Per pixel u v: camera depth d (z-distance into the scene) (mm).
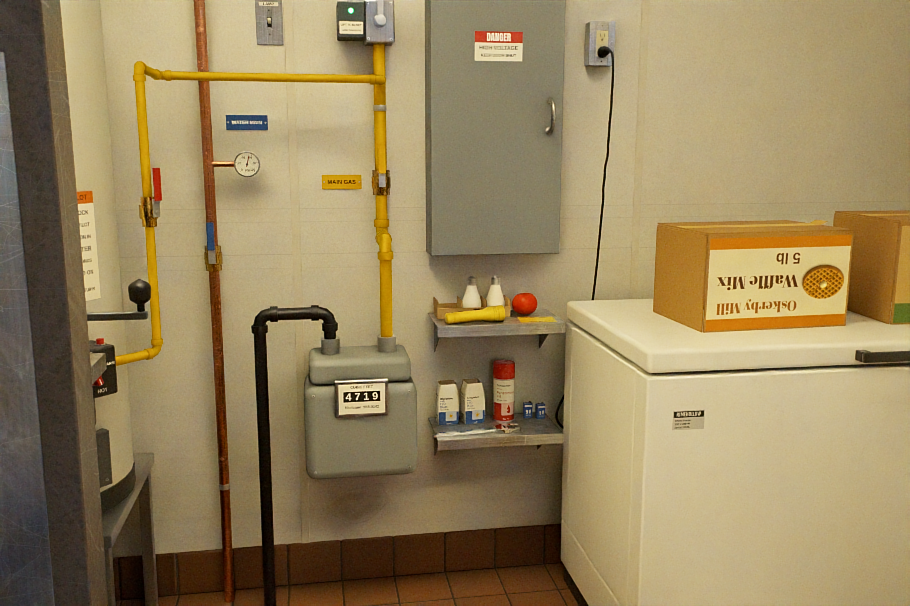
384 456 2290
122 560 2481
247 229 2378
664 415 1902
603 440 2180
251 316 2423
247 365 2446
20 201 473
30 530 504
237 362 2440
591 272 2567
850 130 2621
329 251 2426
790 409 1951
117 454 2040
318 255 2423
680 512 1952
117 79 2256
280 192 2375
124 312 1429
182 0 2247
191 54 2274
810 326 2105
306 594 2530
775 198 2621
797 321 2095
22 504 501
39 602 513
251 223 2377
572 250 2545
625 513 2040
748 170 2590
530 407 2554
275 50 2306
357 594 2530
